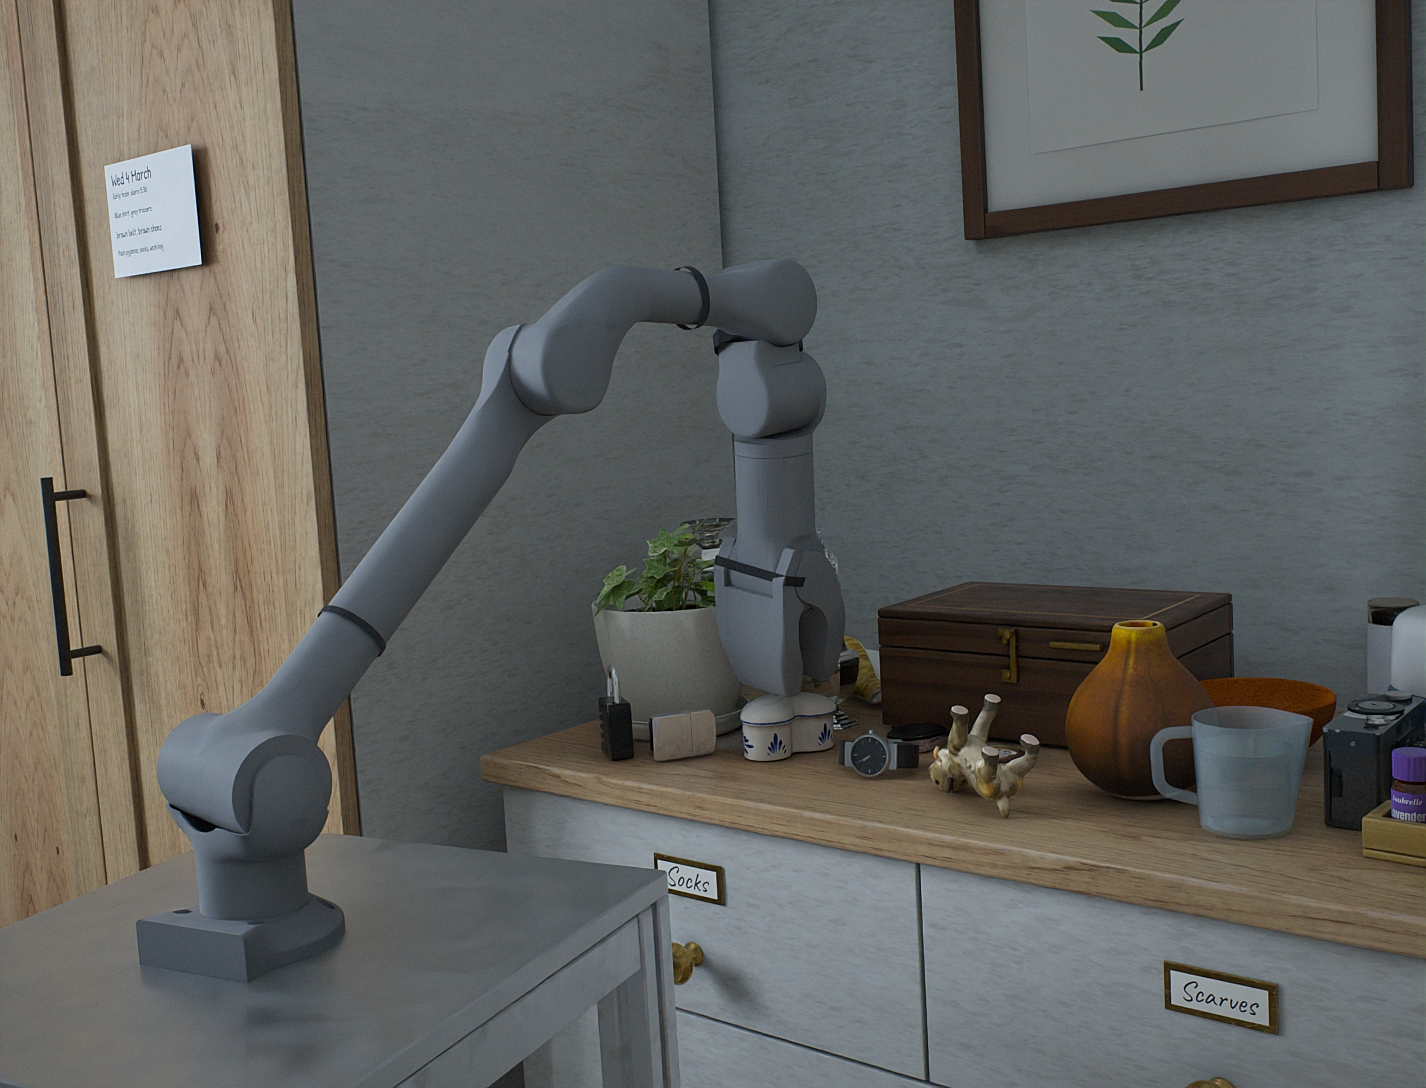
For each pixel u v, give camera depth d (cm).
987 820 108.4
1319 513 135.4
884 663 135.6
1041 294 150.0
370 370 134.7
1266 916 91.3
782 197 168.6
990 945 105.7
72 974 90.9
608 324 107.5
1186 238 140.1
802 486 123.4
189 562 146.0
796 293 120.5
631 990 101.1
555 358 104.3
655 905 102.3
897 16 156.7
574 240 154.1
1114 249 144.7
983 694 129.6
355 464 133.7
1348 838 99.9
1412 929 86.0
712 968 122.8
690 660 134.8
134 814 157.1
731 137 172.1
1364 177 127.8
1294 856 97.1
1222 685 124.2
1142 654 109.3
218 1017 83.3
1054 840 103.1
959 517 159.0
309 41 129.0
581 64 154.3
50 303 155.5
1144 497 145.7
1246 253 136.8
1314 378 134.3
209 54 134.2
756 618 125.2
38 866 174.0
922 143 156.5
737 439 124.7
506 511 147.7
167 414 145.4
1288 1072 93.0
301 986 87.0
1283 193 132.2
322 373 131.2
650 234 162.9
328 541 131.8
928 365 159.2
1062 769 120.2
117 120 144.9
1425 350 128.2
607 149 157.5
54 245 153.7
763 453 122.1
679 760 130.2
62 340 154.9
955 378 157.3
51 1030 83.0
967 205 151.9
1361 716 104.2
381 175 135.2
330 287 131.2
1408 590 131.3
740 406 121.6
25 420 163.5
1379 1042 89.3
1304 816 105.0
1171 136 138.8
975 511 157.7
